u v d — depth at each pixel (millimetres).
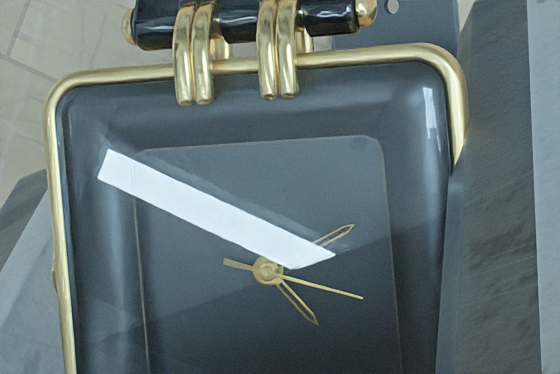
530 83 83
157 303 87
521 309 63
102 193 87
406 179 83
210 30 83
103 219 87
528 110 80
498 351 61
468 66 89
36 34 139
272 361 86
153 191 87
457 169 79
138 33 86
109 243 87
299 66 83
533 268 66
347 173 85
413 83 82
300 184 85
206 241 87
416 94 82
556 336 60
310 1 83
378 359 84
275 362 86
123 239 87
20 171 140
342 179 85
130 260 87
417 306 83
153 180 87
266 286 86
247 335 86
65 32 139
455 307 66
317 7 83
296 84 82
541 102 80
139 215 88
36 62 139
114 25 138
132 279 87
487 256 68
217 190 86
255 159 86
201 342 87
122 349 87
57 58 139
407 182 83
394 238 83
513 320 63
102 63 138
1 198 141
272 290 86
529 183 73
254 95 85
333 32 84
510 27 91
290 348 85
